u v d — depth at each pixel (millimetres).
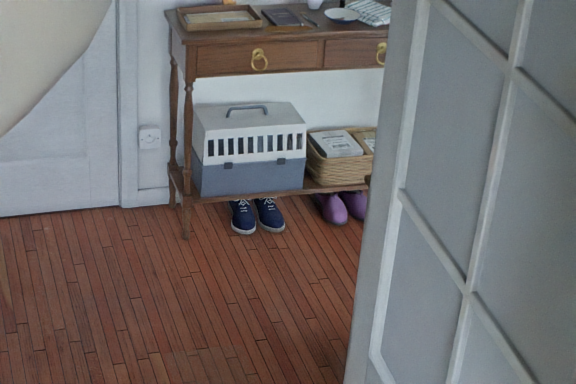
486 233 1748
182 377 3463
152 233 4138
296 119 3982
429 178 1964
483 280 1789
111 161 4158
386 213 2153
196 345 3597
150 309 3747
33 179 4120
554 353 1575
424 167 1981
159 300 3791
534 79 1533
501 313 1736
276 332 3671
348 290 3887
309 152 4166
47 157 4090
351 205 4290
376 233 2223
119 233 4134
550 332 1581
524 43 1546
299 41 3712
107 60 3899
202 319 3713
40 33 230
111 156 4144
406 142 2031
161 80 4000
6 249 4014
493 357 1783
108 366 3492
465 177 1811
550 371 1593
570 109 1447
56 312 3712
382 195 2163
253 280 3912
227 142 3916
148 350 3565
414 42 1914
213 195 4031
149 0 3795
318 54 3761
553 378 1587
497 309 1749
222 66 3699
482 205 1732
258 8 3857
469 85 1750
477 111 1734
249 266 3983
